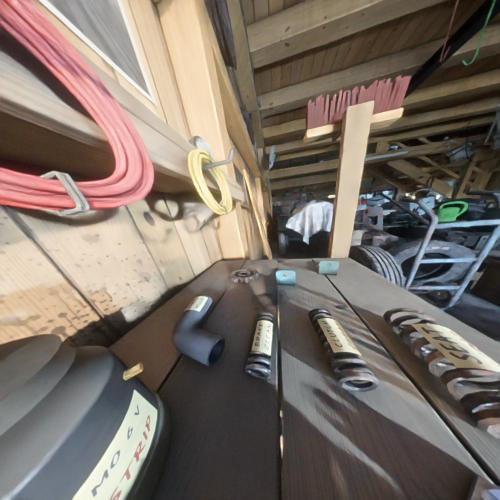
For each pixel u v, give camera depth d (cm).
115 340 28.1
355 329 23.8
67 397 7.9
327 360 19.3
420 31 158.2
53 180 5.9
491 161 429.9
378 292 33.3
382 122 43.7
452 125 346.6
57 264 21.6
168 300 41.9
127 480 8.8
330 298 32.9
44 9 22.1
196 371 19.6
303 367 18.7
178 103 53.3
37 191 5.4
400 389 15.5
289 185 566.1
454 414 13.4
